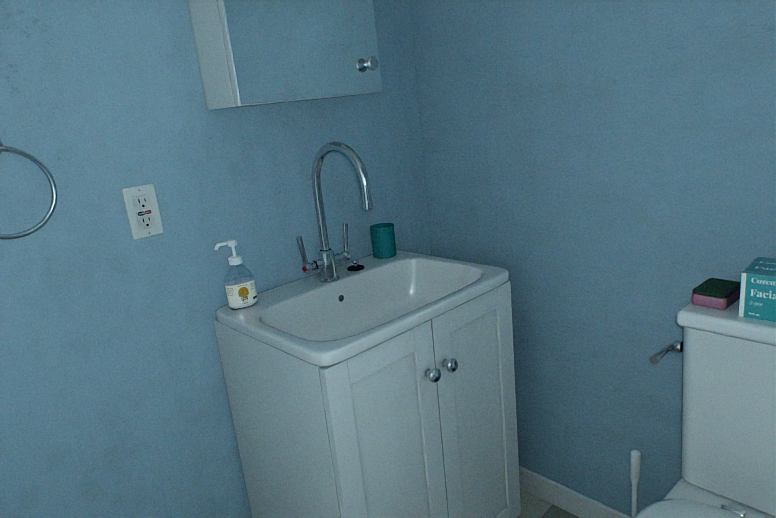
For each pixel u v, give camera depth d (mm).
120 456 1294
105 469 1275
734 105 1167
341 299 1495
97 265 1207
